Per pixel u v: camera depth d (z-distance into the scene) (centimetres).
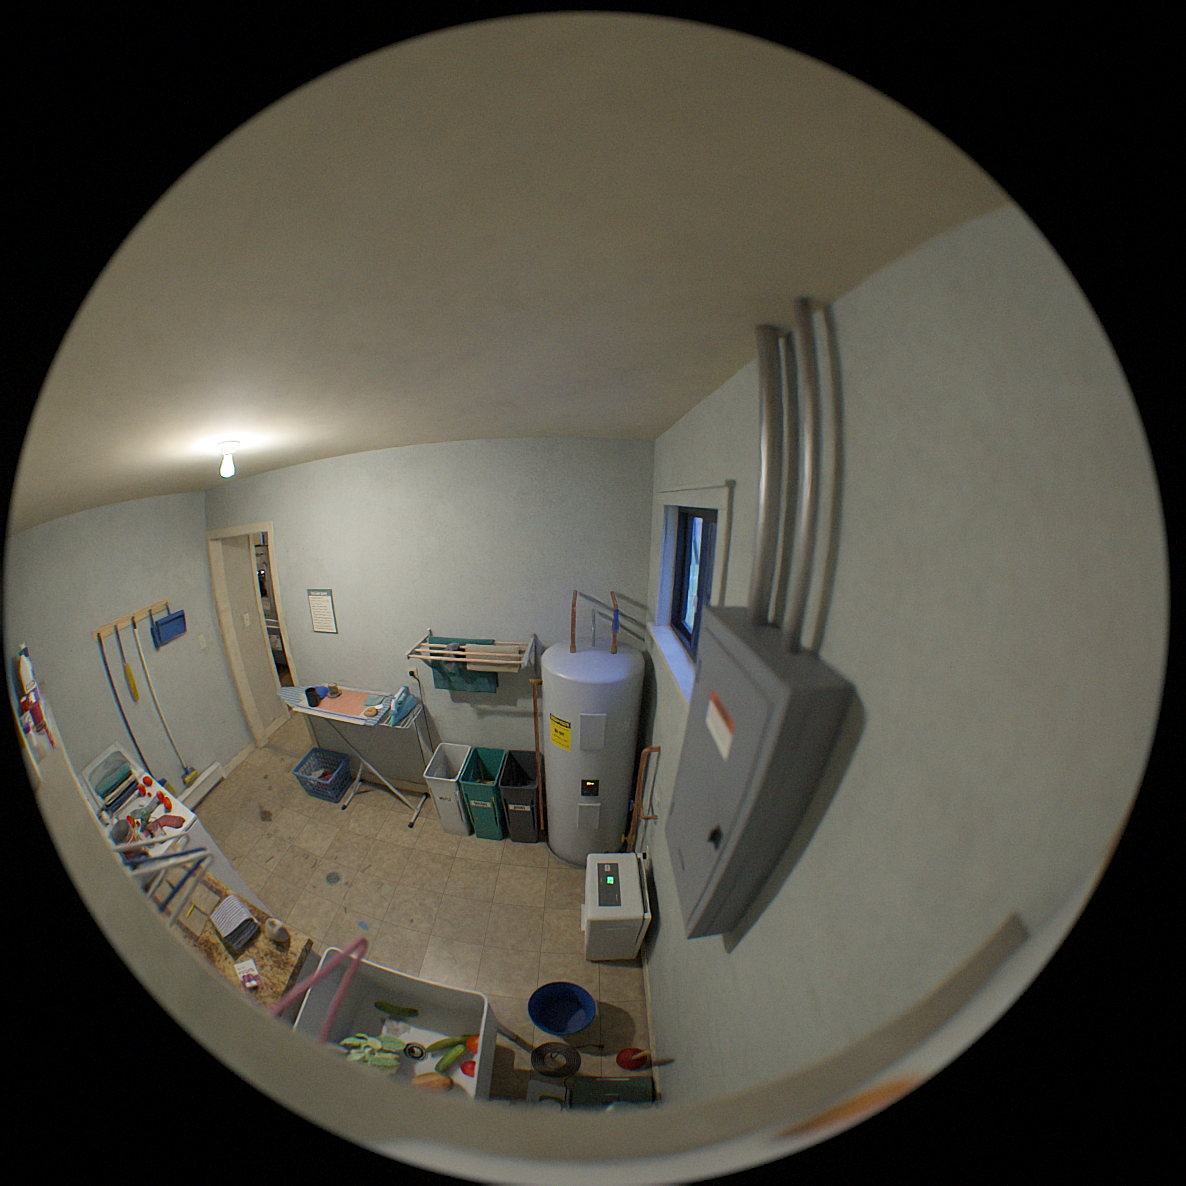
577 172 17.5
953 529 22.1
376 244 23.9
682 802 75.6
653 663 178.5
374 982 64.4
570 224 26.5
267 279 20.7
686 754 76.9
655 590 179.3
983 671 18.0
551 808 189.8
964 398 17.0
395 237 23.7
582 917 136.0
